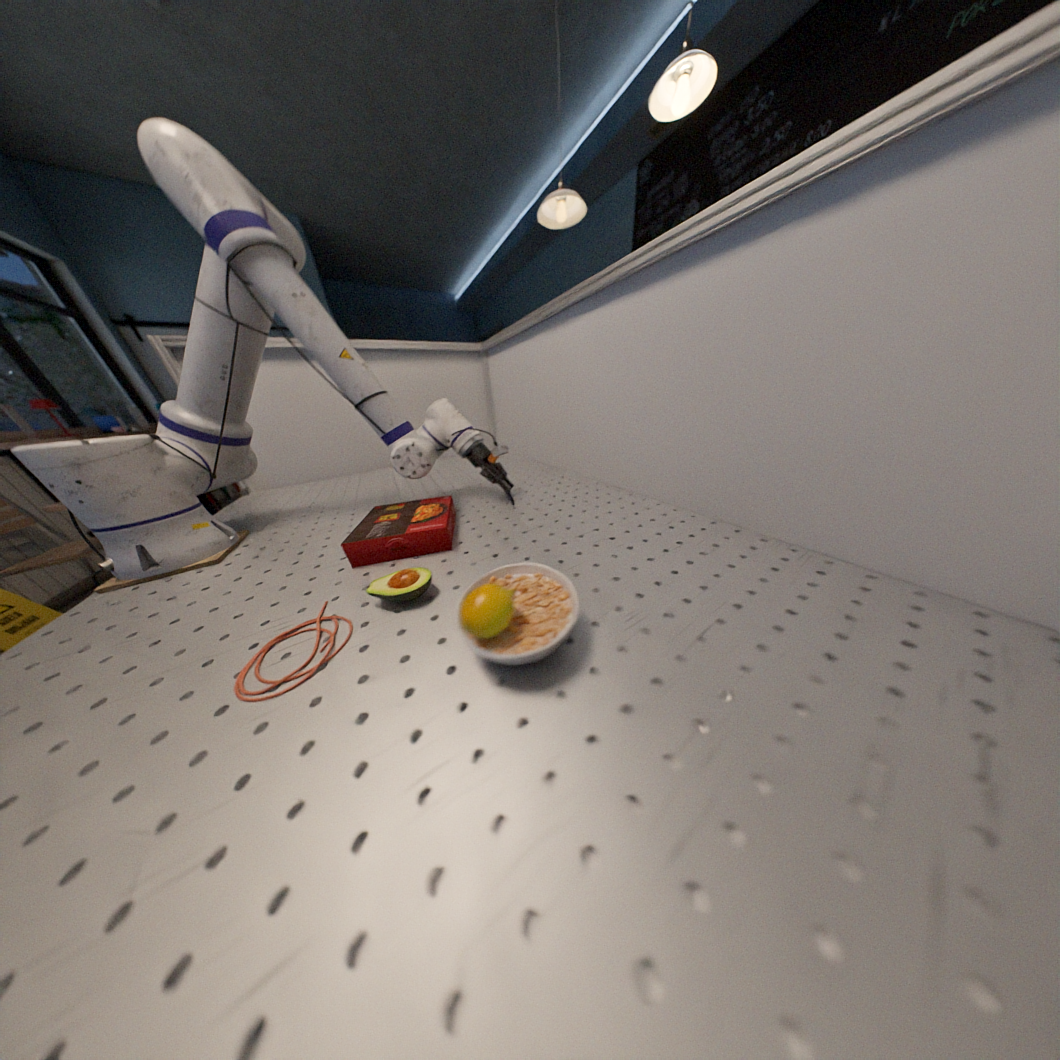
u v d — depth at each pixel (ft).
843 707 0.794
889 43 4.013
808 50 4.655
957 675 0.846
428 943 0.479
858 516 1.344
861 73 4.298
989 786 0.616
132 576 1.658
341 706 0.903
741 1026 0.392
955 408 1.016
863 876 0.510
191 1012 0.424
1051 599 0.948
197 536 1.850
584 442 3.103
